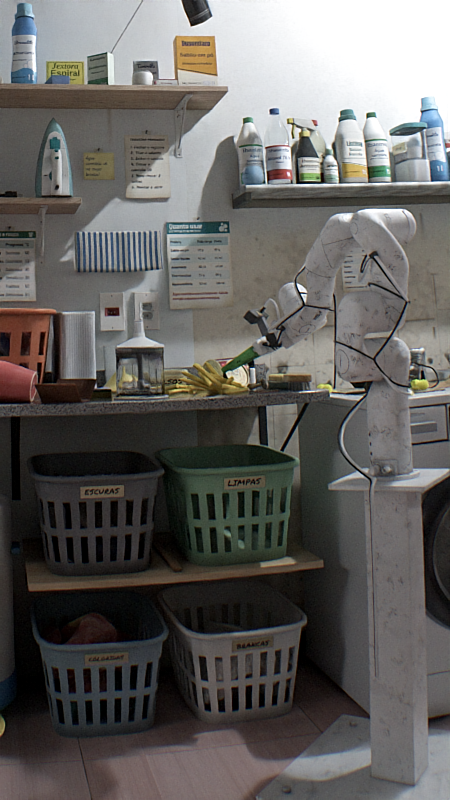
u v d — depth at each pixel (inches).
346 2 119.83
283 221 109.26
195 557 80.88
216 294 105.13
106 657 74.55
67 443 97.91
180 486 83.57
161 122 111.13
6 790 62.25
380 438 68.54
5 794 61.56
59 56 112.00
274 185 103.76
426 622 72.93
